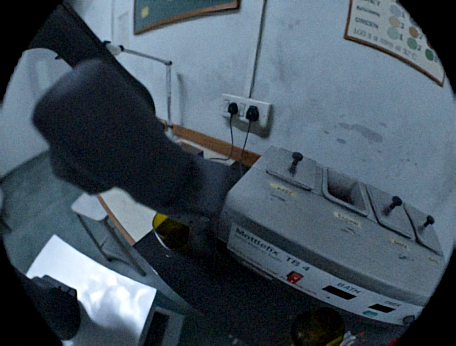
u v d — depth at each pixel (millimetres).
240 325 207
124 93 87
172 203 147
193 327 681
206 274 283
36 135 1551
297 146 515
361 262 149
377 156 368
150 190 131
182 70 626
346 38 273
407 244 162
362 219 214
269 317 220
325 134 441
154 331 487
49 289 148
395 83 251
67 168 95
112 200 401
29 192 1118
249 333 195
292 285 232
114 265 890
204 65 557
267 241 209
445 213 210
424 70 169
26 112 1229
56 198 1212
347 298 169
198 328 680
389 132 318
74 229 1013
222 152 706
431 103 195
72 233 975
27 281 95
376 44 231
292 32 345
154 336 467
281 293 260
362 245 171
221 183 159
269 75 451
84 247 920
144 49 685
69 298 189
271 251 215
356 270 142
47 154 1854
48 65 1222
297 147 517
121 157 93
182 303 794
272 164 314
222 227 261
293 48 369
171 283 256
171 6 463
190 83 639
